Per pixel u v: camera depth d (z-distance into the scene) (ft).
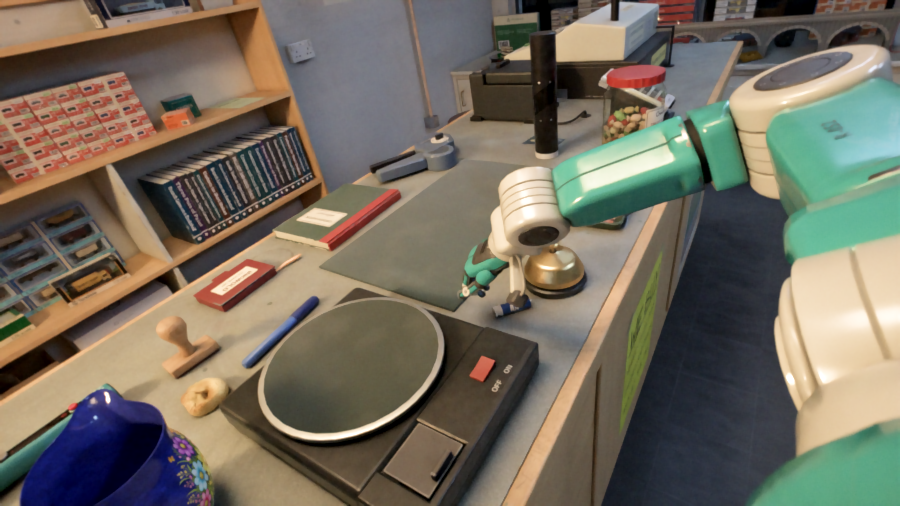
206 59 6.134
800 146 0.707
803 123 0.764
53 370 1.991
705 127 1.008
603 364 2.322
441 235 2.457
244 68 6.603
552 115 2.979
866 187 0.525
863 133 0.652
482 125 4.002
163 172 5.728
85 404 1.223
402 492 1.159
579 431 2.278
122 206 5.256
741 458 4.104
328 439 1.286
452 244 2.361
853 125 0.683
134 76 5.477
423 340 1.566
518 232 1.246
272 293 2.247
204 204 5.818
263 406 1.424
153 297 5.624
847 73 0.808
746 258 6.456
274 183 6.635
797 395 0.460
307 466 1.280
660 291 3.965
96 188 5.382
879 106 0.695
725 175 1.042
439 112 10.913
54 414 1.761
